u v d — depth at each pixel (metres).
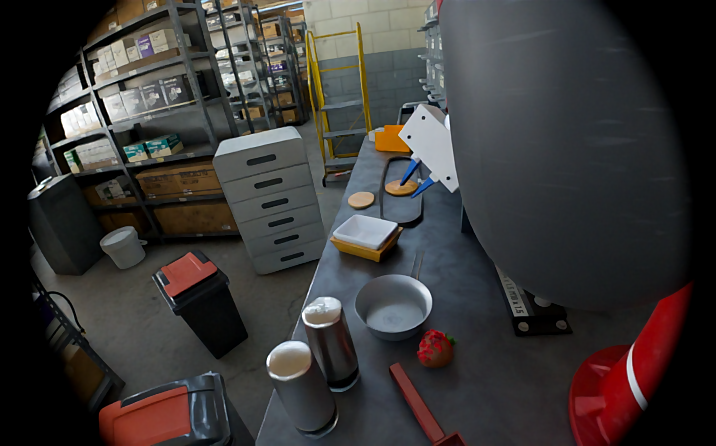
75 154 2.208
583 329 0.387
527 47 0.070
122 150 2.214
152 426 0.707
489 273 0.512
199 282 1.275
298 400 0.268
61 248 2.143
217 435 0.725
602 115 0.066
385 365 0.390
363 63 3.026
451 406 0.332
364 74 3.086
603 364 0.317
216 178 2.153
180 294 1.219
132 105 1.890
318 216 1.922
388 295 0.494
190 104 1.859
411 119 0.455
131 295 1.998
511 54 0.074
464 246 0.586
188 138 2.299
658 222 0.070
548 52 0.067
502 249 0.114
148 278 2.155
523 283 0.120
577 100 0.068
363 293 0.468
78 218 2.298
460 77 0.096
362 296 0.465
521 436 0.289
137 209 2.525
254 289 1.911
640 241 0.075
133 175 2.381
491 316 0.434
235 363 1.440
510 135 0.085
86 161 2.225
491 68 0.081
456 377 0.362
